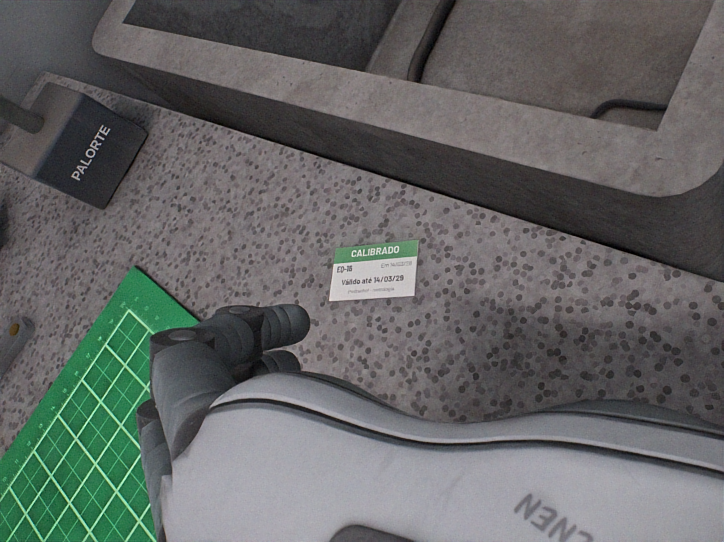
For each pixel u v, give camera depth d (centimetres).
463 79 75.6
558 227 41.2
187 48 49.6
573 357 26.1
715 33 30.9
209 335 13.0
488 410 26.8
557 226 41.1
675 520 6.2
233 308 15.1
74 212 44.7
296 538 7.6
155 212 40.9
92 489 34.3
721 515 6.1
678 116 30.1
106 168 42.3
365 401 8.8
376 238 32.6
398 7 84.3
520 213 42.2
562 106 68.3
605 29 69.6
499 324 28.0
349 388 9.1
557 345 26.6
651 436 7.1
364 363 30.2
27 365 40.8
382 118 38.1
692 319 24.7
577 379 25.7
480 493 7.0
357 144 44.4
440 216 31.4
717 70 30.1
